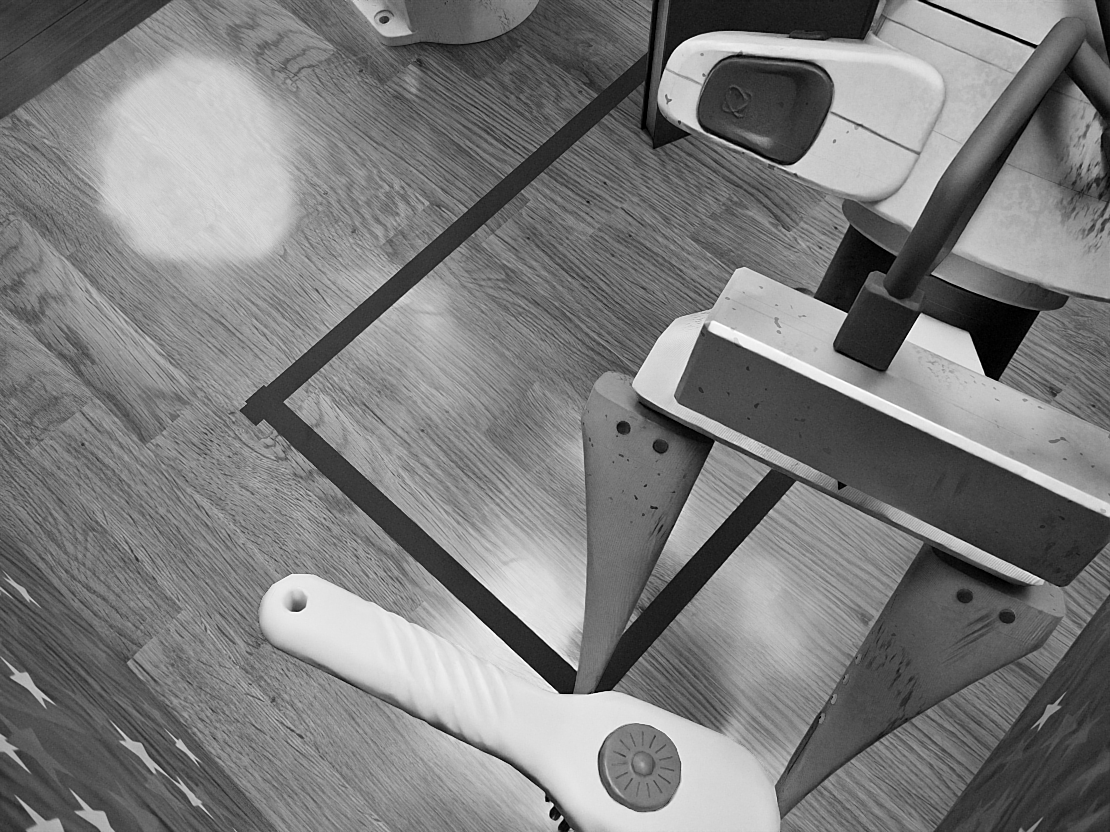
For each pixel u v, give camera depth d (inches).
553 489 29.46
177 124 34.70
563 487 29.48
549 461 29.80
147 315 31.82
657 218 33.06
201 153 34.22
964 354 9.86
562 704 14.21
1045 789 20.63
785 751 26.58
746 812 13.93
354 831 25.92
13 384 30.93
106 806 15.35
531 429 30.20
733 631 27.81
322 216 33.21
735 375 8.95
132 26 73.04
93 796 15.22
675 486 13.09
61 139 34.49
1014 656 12.41
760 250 32.55
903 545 28.72
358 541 28.90
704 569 28.48
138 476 29.73
